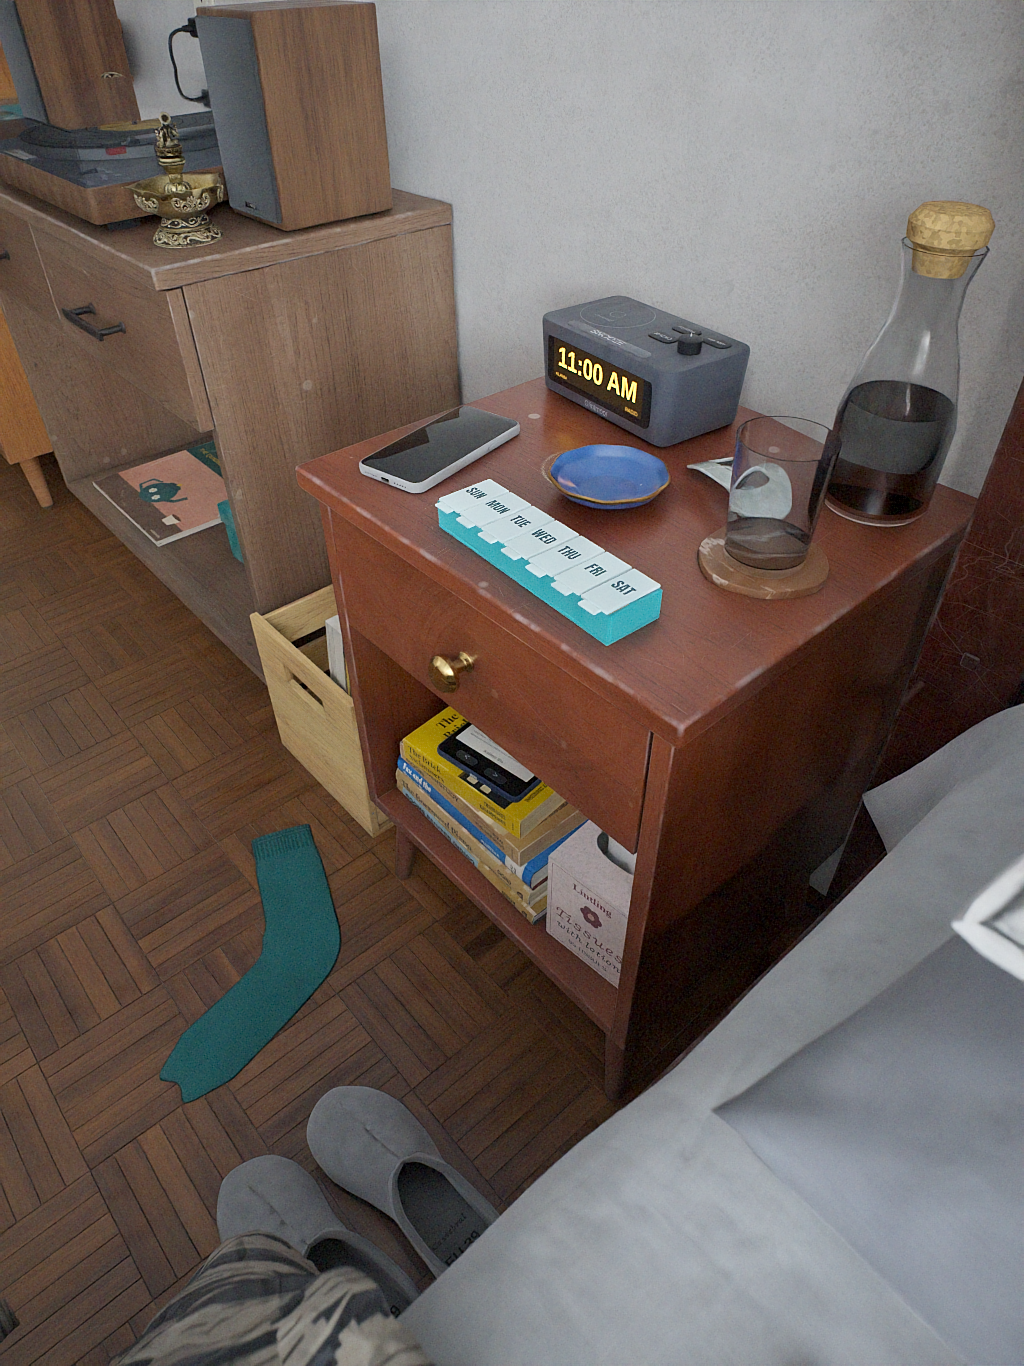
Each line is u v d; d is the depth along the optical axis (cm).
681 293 91.6
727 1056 38.3
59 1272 82.3
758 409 90.8
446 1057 98.3
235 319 99.0
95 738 137.2
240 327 99.8
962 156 66.2
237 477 109.2
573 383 85.1
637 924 69.9
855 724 80.8
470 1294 31.8
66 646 154.8
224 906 113.6
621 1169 34.5
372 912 112.8
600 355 80.2
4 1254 83.4
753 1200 32.9
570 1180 35.1
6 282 141.3
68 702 143.6
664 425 77.8
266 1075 96.8
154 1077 96.7
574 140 93.0
